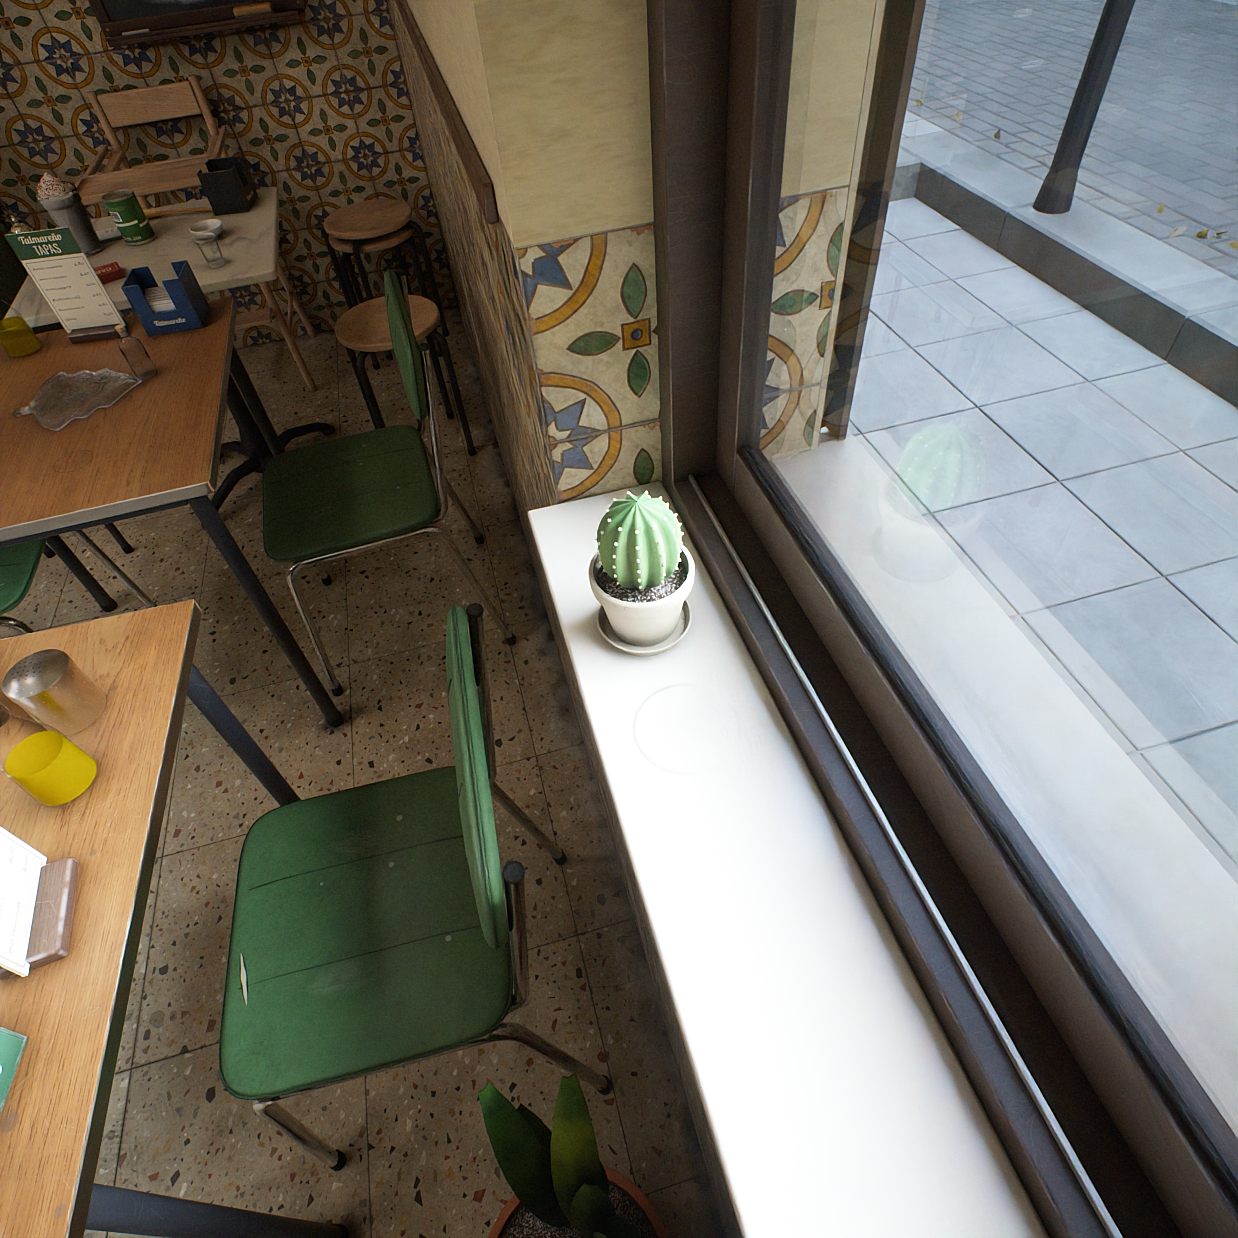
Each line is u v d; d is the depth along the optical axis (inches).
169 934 58.07
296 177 106.60
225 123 100.23
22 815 32.42
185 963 56.49
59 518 46.72
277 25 94.61
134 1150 48.75
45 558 89.60
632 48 21.76
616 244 25.62
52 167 98.85
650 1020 51.47
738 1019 18.83
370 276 118.49
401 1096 49.61
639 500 23.65
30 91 93.07
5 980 27.77
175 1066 51.86
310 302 118.94
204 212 81.16
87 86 94.10
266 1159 47.86
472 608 35.34
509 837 61.23
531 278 25.70
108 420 53.64
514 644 74.95
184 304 60.67
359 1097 49.76
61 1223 22.77
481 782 28.67
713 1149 36.55
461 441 99.06
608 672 26.43
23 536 48.60
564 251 25.34
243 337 120.09
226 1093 50.52
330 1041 36.17
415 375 53.25
